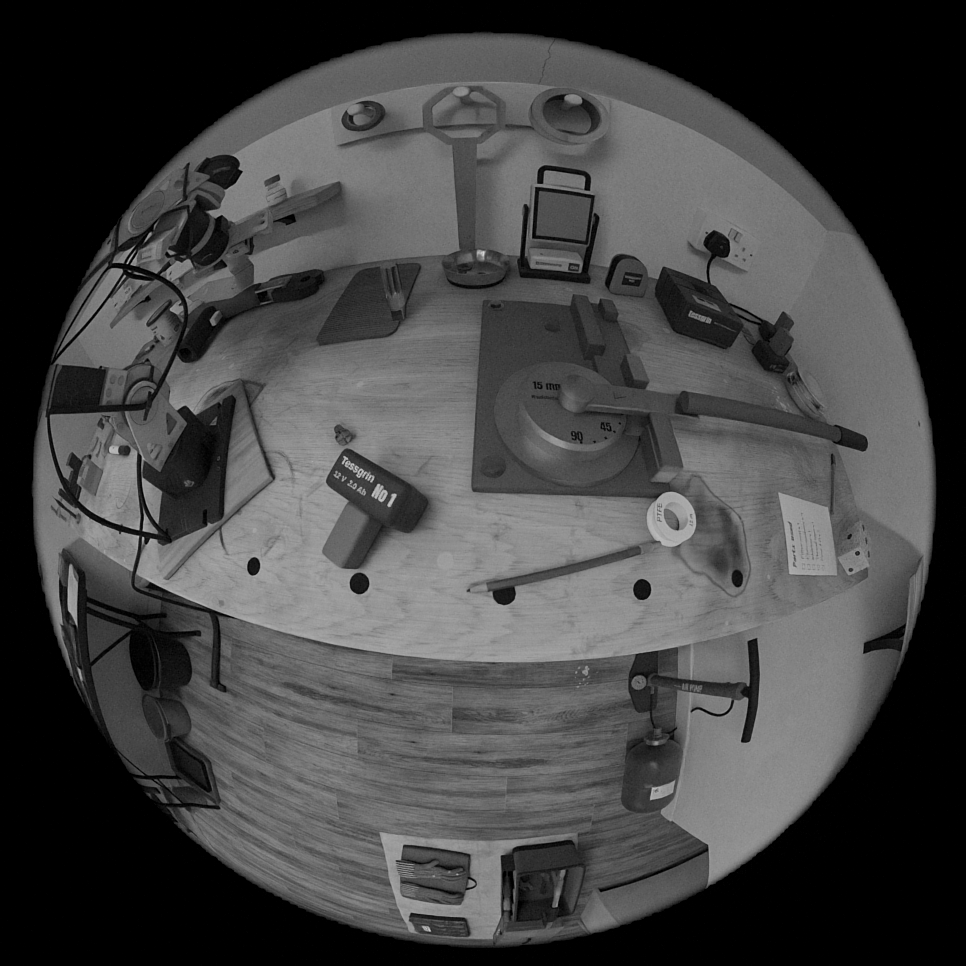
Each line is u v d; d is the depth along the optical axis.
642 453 0.288
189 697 0.765
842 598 0.302
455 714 0.873
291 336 0.393
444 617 0.239
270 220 0.225
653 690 0.852
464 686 0.916
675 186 0.289
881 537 0.212
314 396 0.335
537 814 0.689
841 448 0.340
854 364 0.257
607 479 0.271
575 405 0.260
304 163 0.263
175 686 0.712
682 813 0.518
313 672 0.909
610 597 0.244
